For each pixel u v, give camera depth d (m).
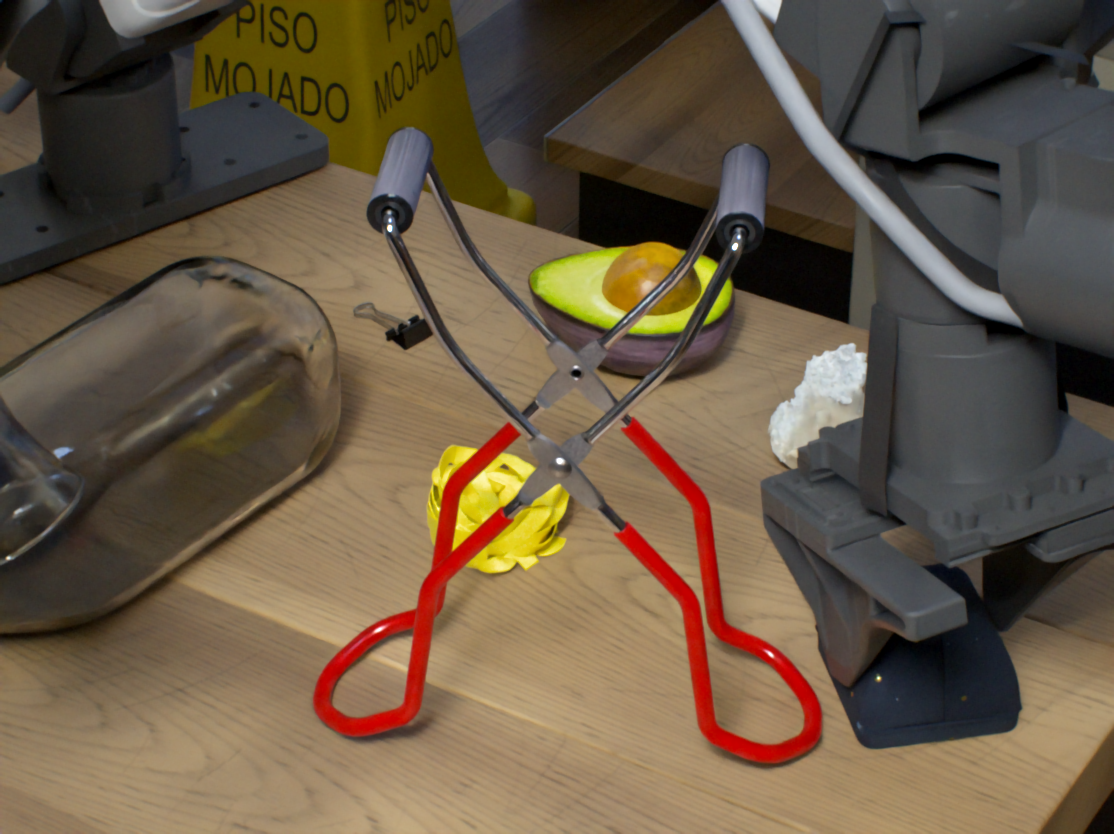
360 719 1.014
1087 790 1.033
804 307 2.744
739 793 1.006
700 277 1.226
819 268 2.711
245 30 2.623
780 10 0.901
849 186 0.885
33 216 1.304
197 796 1.004
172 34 1.259
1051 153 0.859
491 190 2.831
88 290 1.280
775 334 1.253
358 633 1.079
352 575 1.109
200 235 1.320
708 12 3.025
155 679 1.056
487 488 1.113
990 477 0.932
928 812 0.998
